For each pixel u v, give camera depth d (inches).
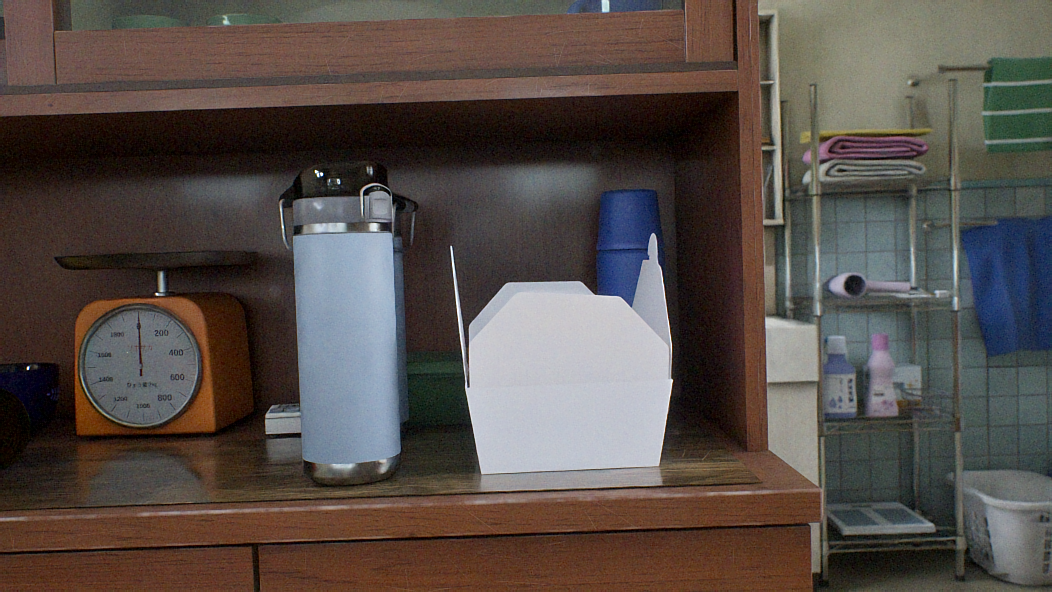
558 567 28.93
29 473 34.18
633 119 39.56
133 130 37.68
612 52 33.37
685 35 33.39
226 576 28.90
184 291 47.02
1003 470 134.29
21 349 47.11
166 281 42.69
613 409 31.21
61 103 33.22
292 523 28.42
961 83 133.85
